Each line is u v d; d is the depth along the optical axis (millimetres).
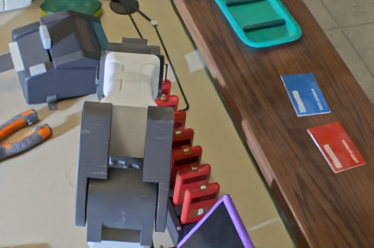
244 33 1271
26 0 1490
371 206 1067
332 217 1048
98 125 747
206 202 1139
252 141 1134
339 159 1117
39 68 1287
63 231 1179
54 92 1330
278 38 1275
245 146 1333
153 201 747
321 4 3084
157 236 1193
